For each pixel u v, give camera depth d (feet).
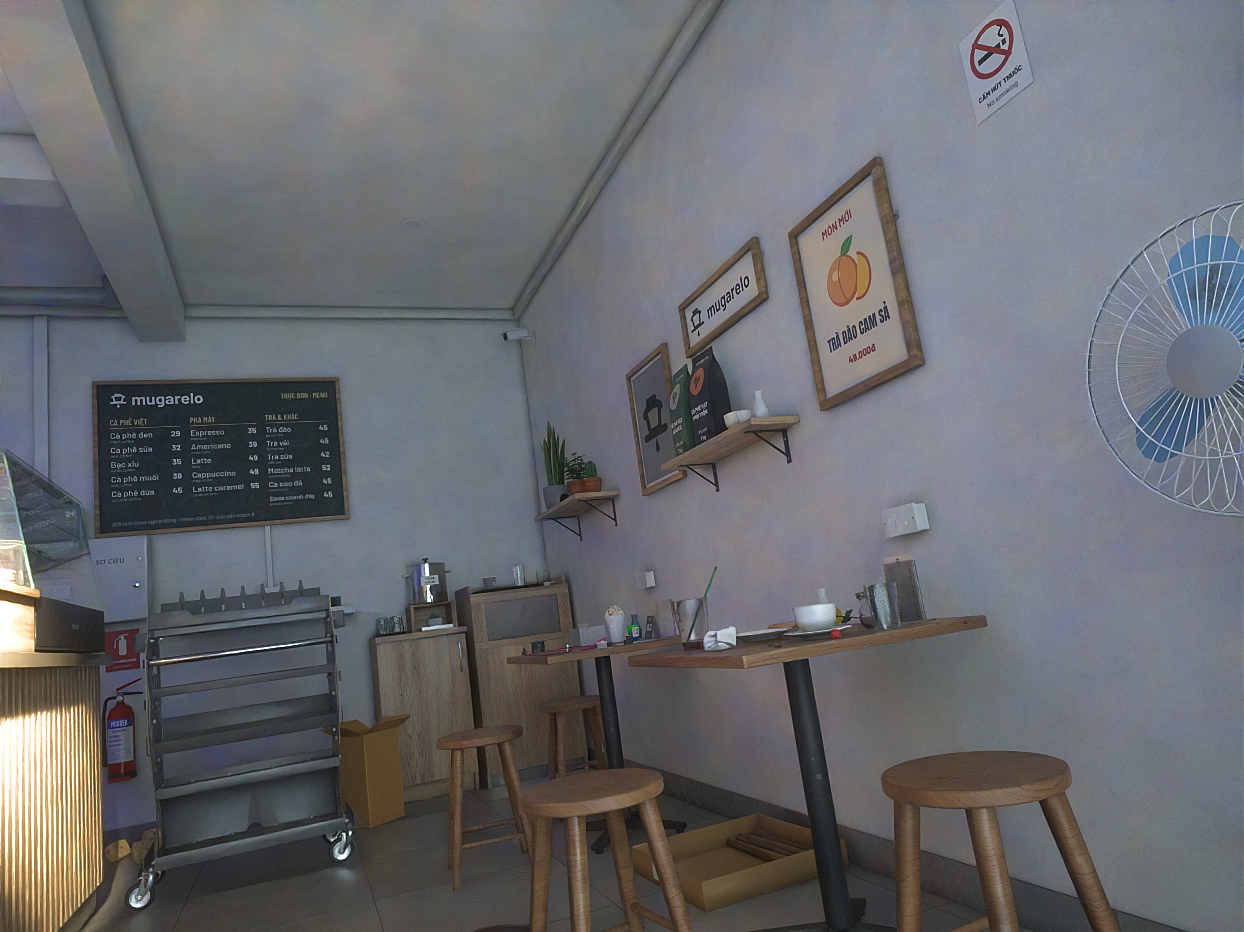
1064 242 5.288
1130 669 5.038
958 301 6.140
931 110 6.279
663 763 11.721
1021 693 5.813
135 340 14.762
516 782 9.070
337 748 10.968
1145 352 4.835
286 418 15.356
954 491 6.287
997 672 6.002
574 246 13.929
